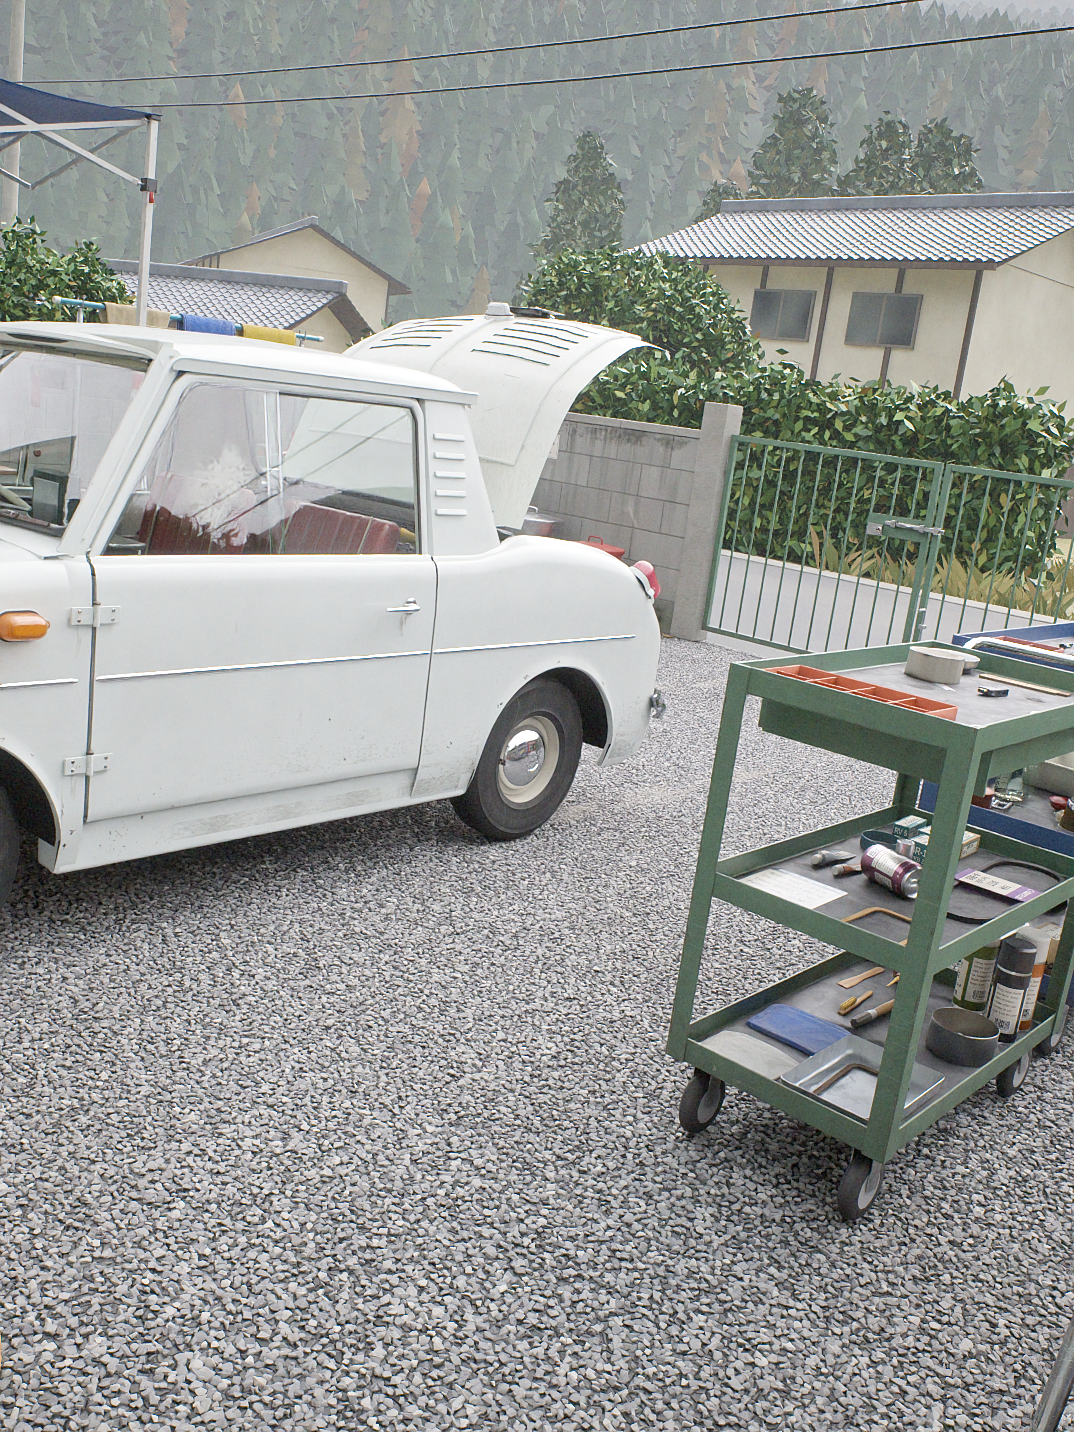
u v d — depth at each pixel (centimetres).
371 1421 157.7
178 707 268.8
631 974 295.7
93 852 264.9
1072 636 334.8
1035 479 619.7
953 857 190.0
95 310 1011.9
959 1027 247.3
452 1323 176.4
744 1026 241.2
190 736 272.9
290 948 286.3
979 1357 183.3
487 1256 191.9
